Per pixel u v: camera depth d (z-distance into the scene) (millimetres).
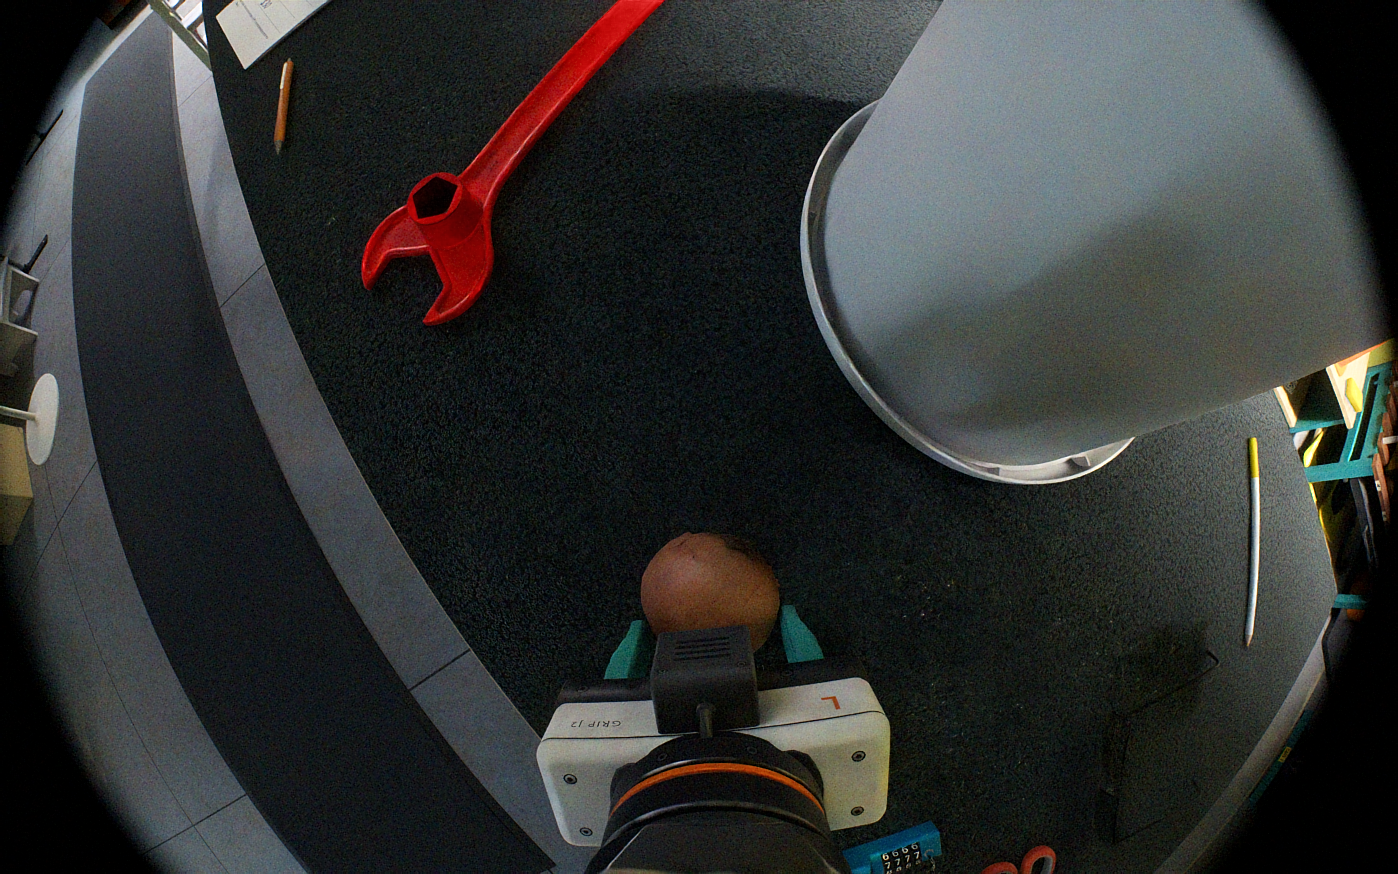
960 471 309
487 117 370
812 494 323
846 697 153
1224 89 72
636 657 230
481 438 329
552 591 314
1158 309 133
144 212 1262
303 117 377
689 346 339
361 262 351
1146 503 320
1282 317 96
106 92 1422
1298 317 92
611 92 372
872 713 141
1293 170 66
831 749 136
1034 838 277
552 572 316
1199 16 66
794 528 320
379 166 365
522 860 964
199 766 968
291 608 1060
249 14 409
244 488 1107
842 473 325
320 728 1010
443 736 1021
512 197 357
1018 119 141
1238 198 86
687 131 366
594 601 313
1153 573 310
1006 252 175
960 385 253
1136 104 98
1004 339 204
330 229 356
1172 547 313
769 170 360
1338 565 953
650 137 365
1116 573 312
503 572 316
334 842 950
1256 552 302
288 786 974
